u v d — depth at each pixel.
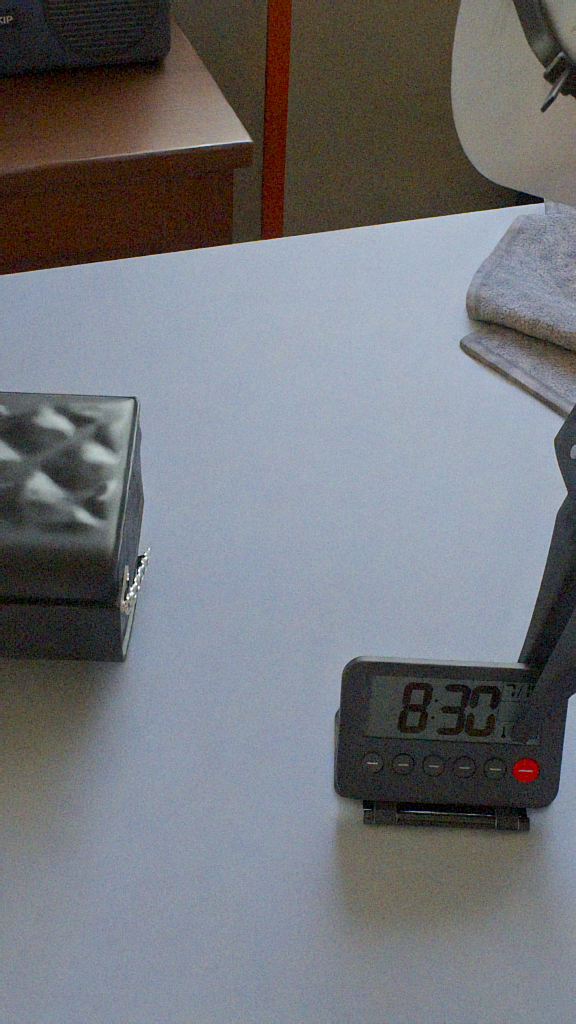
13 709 0.689
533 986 0.589
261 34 1.522
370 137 1.635
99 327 0.934
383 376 0.905
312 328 0.942
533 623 0.633
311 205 1.665
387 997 0.583
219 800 0.654
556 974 0.594
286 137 1.603
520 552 0.787
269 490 0.818
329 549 0.783
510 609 0.753
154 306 0.955
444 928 0.608
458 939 0.605
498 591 0.763
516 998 0.585
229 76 1.539
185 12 1.483
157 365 0.905
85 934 0.600
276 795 0.657
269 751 0.676
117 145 1.103
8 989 0.579
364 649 0.728
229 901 0.614
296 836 0.641
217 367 0.906
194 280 0.980
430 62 1.601
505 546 0.790
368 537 0.791
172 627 0.734
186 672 0.711
